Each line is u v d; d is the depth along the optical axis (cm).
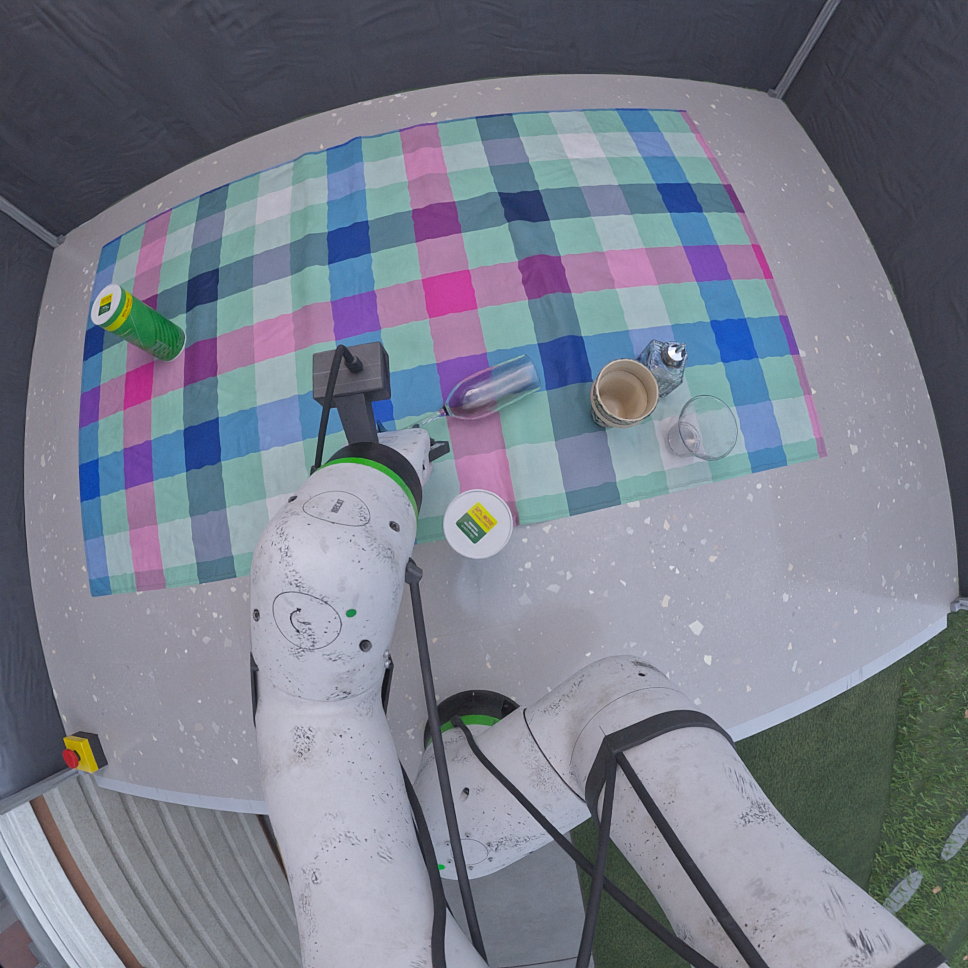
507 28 57.5
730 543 59.7
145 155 61.1
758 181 67.1
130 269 66.5
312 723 25.5
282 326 64.0
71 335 65.4
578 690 38.0
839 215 66.6
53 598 59.3
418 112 69.2
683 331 63.2
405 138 68.2
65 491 61.7
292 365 63.2
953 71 25.3
